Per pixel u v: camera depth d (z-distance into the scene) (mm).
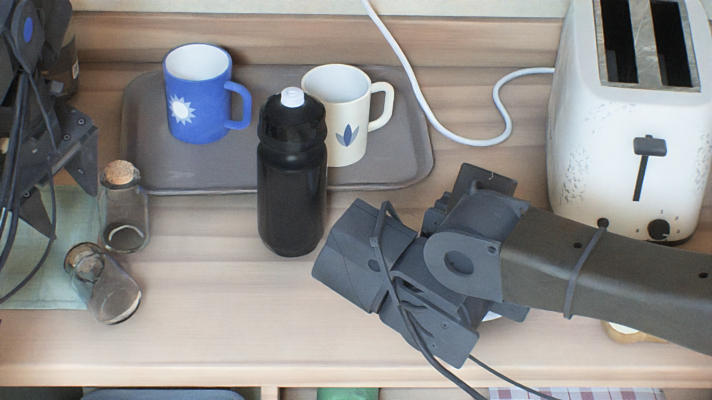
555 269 1001
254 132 1731
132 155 1677
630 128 1498
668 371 1467
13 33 1163
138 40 1814
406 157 1705
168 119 1710
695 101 1495
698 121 1492
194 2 1798
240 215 1620
